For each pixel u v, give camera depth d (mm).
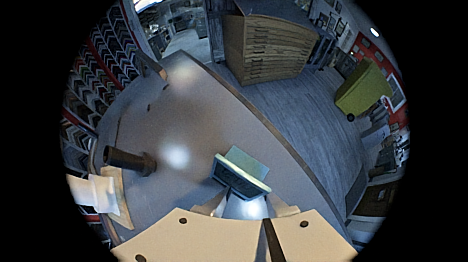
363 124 1169
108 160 57
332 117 1219
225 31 1004
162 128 209
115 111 250
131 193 133
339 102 1227
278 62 1116
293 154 182
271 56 1008
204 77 277
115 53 459
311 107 1285
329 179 835
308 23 591
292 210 57
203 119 217
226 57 1484
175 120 217
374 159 734
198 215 55
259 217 135
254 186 108
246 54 907
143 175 126
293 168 171
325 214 113
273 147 190
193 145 193
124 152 94
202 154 186
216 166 135
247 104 231
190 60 335
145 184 151
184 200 147
